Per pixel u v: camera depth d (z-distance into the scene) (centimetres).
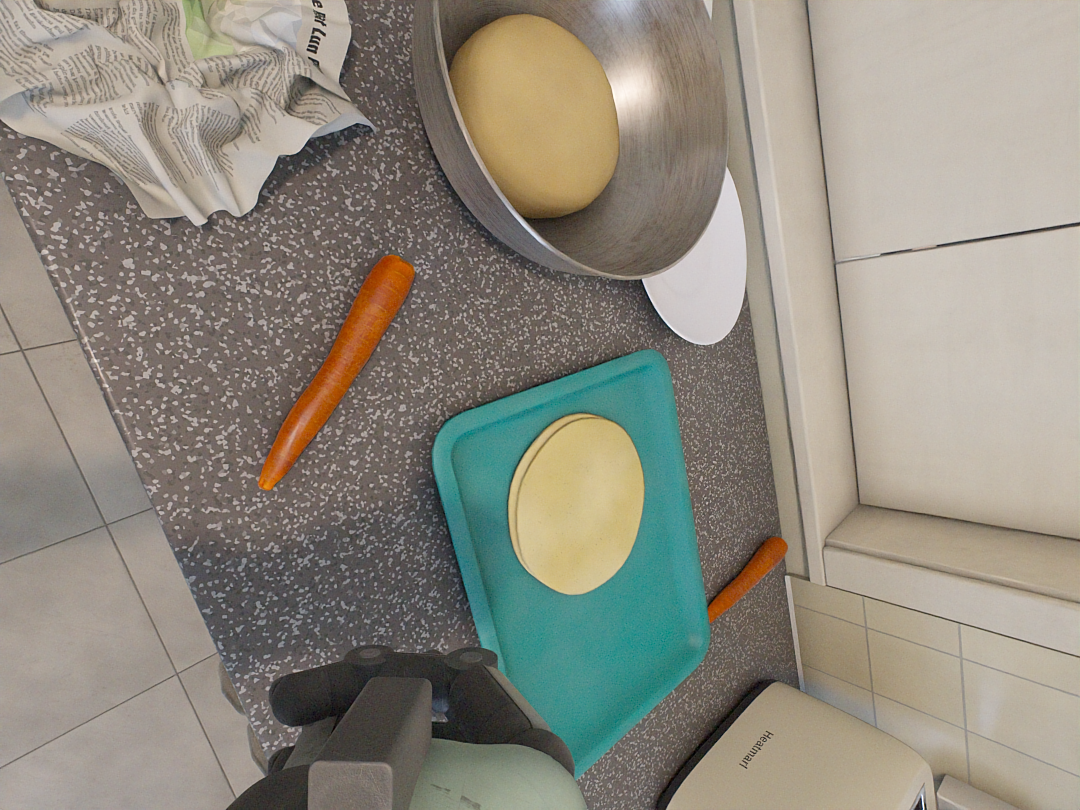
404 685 12.1
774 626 75.8
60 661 99.1
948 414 65.0
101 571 102.0
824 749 61.4
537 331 47.9
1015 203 54.5
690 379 61.4
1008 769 63.0
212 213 32.5
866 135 61.8
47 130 27.9
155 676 108.0
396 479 40.6
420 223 40.7
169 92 28.9
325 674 17.4
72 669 100.2
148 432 31.1
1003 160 54.1
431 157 41.0
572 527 50.5
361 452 38.9
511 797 11.6
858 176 63.7
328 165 36.5
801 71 62.4
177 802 111.5
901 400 68.4
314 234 36.2
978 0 51.8
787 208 61.9
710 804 58.5
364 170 38.0
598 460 52.1
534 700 49.5
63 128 27.7
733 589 66.1
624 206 48.7
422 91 32.7
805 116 63.4
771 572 74.5
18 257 93.2
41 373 95.6
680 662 60.9
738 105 61.3
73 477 98.9
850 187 64.7
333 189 36.8
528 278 47.1
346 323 36.2
